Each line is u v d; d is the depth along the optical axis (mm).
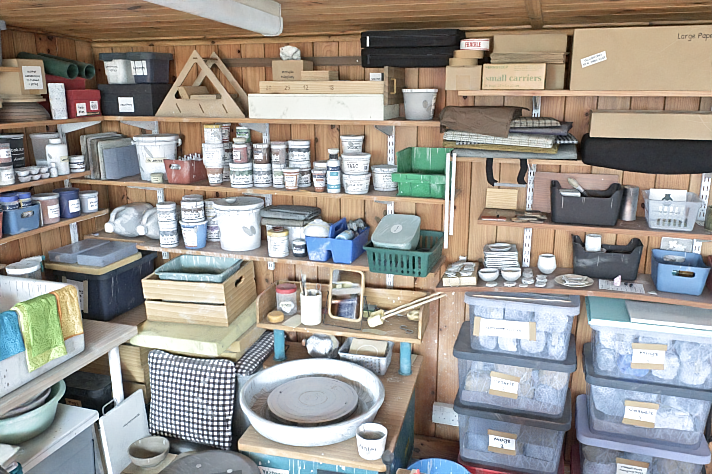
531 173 2343
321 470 1911
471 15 1999
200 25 2311
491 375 2274
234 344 2513
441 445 2753
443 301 2600
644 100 2175
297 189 2452
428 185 2250
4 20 2241
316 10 1942
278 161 2468
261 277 2859
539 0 1696
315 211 2600
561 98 2260
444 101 2398
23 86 2259
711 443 2388
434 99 2255
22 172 2264
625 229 2064
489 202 2408
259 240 2665
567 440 2573
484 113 2034
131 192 2978
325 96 2279
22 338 1927
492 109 2033
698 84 1852
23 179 2275
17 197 2257
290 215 2548
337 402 2109
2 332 1846
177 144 2831
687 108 2138
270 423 1919
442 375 2685
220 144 2505
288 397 2143
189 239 2631
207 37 2604
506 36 2149
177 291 2513
